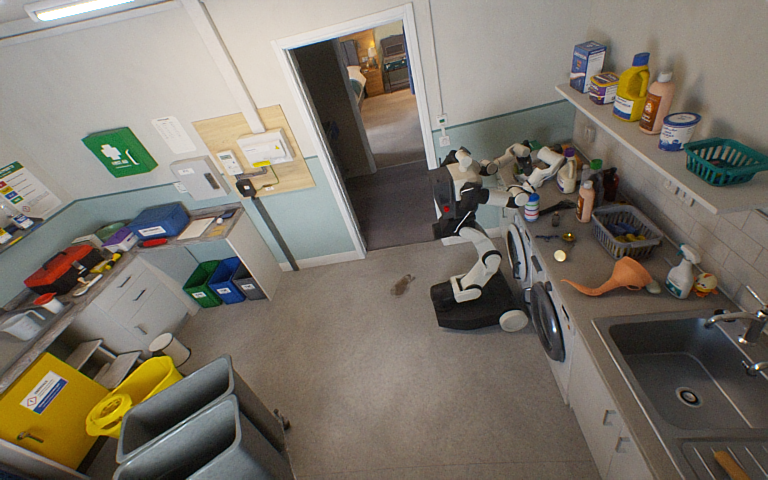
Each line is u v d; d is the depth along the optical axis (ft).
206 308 11.904
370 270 11.449
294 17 7.623
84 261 9.492
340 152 16.009
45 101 8.961
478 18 7.562
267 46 7.979
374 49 25.996
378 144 19.791
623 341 5.249
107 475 8.271
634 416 4.147
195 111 8.955
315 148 9.415
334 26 7.647
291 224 11.177
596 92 6.457
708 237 5.182
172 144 9.532
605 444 5.216
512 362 7.932
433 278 10.495
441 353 8.485
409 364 8.455
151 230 10.032
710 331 4.872
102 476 8.285
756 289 4.596
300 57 13.966
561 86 7.640
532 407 7.147
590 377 5.225
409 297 10.119
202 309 11.913
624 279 5.257
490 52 7.951
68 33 8.023
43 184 10.069
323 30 7.699
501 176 8.794
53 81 8.661
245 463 5.385
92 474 8.383
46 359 7.897
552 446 6.595
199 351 10.458
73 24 7.791
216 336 10.766
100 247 10.243
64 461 7.978
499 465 6.543
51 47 8.211
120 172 9.636
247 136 9.049
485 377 7.801
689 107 5.181
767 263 4.381
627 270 5.219
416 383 8.050
